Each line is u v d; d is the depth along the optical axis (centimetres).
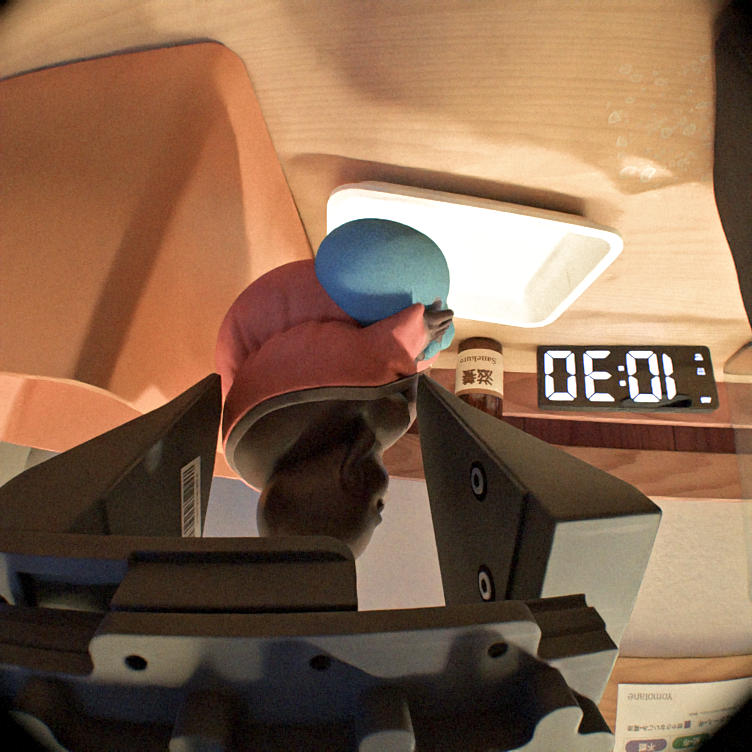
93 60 19.5
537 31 17.0
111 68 18.7
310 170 26.0
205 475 11.7
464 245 30.3
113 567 5.3
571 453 45.8
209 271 17.8
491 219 27.6
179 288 15.7
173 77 17.6
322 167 25.7
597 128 20.8
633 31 16.2
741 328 35.4
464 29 17.4
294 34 18.4
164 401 15.1
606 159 22.5
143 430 9.0
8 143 17.3
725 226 19.1
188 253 16.2
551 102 20.0
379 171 25.5
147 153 15.4
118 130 16.3
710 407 36.7
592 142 21.6
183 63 18.0
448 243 30.3
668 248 28.0
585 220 25.5
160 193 15.0
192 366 16.9
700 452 43.7
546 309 33.7
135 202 14.5
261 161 22.4
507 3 16.1
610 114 20.0
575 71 18.3
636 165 22.5
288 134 23.7
